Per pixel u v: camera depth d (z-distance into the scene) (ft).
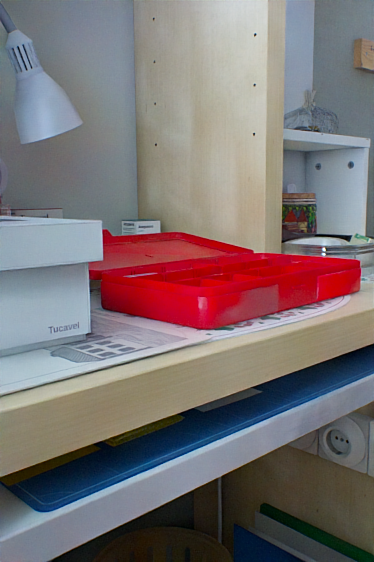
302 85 4.054
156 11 2.942
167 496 1.321
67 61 2.839
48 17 2.744
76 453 1.376
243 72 2.583
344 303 1.968
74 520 1.146
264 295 1.743
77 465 1.317
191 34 2.785
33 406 1.065
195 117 2.833
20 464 1.061
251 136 2.594
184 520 3.983
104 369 1.261
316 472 3.097
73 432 1.134
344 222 4.017
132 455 1.365
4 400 1.075
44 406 1.082
